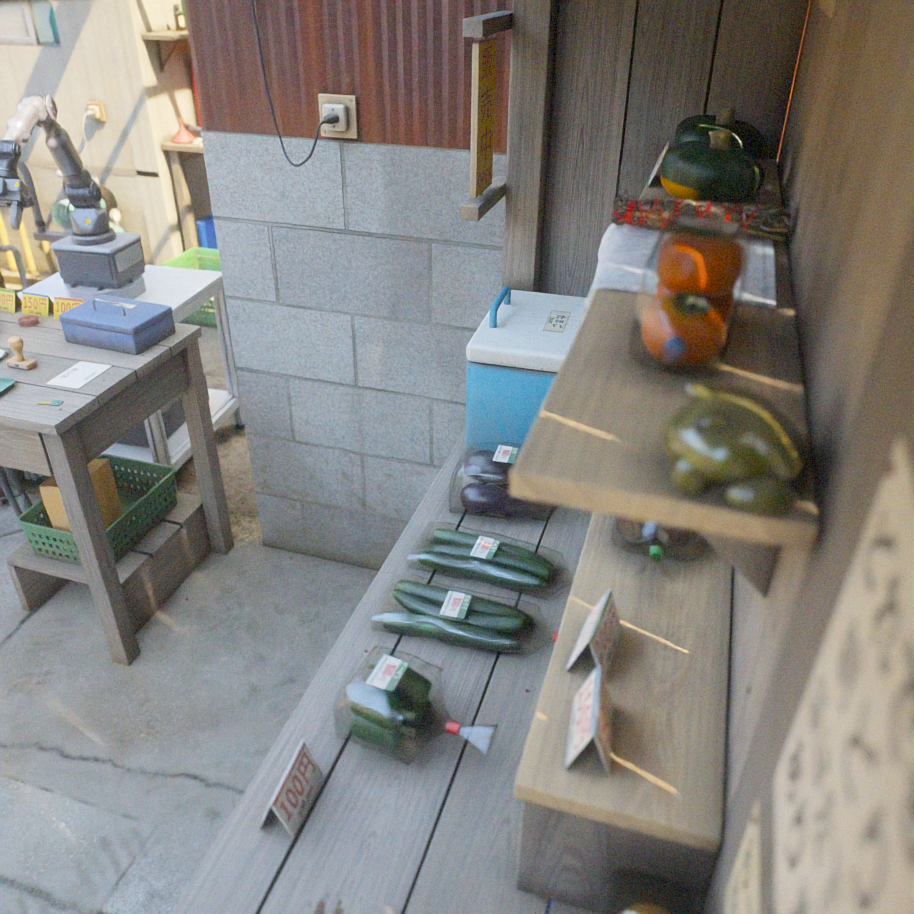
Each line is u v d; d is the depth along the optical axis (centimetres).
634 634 90.2
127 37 361.9
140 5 360.2
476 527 136.1
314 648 209.3
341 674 108.1
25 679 198.9
